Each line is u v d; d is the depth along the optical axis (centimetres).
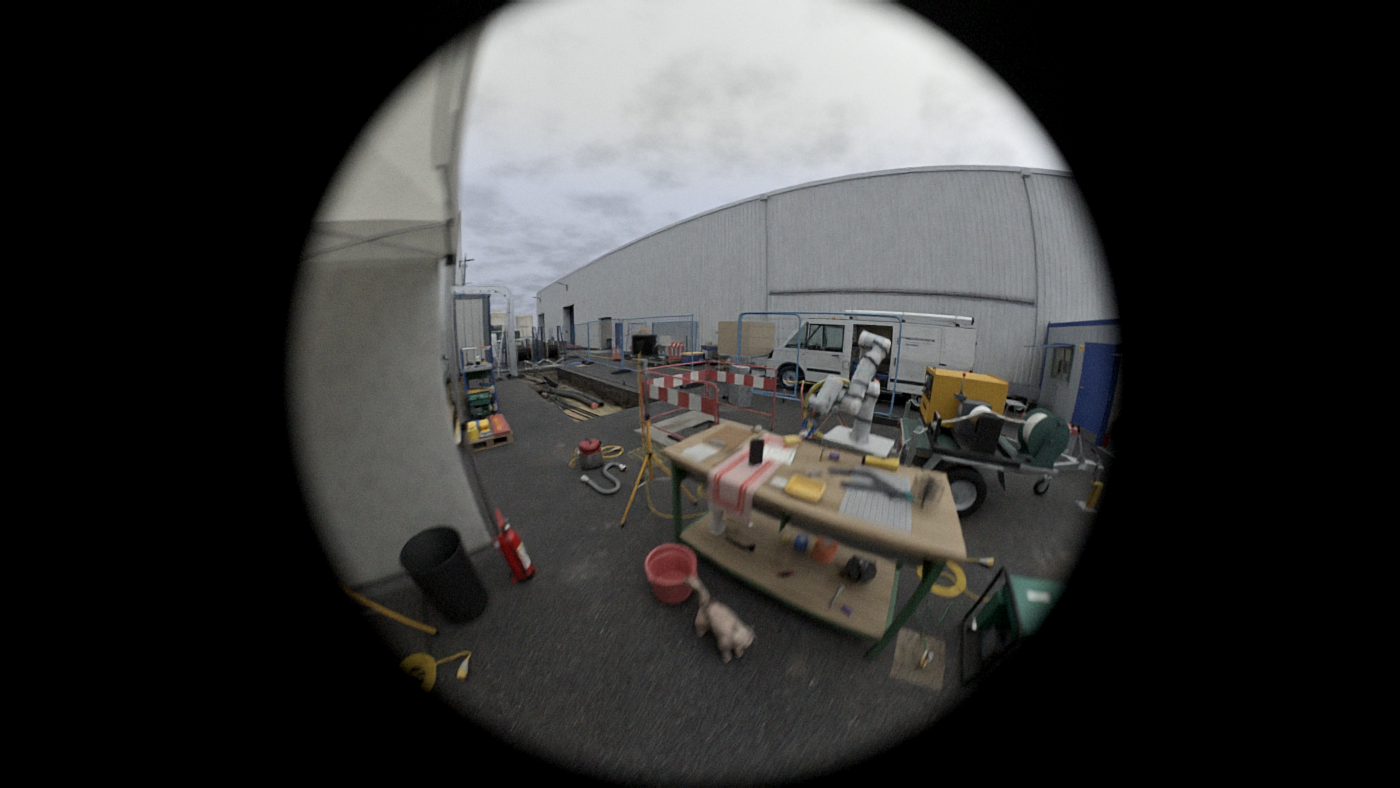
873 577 99.4
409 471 90.0
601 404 689.0
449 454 110.4
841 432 174.3
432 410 102.1
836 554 127.3
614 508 204.2
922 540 61.5
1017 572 75.9
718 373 448.6
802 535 139.4
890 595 89.6
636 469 273.7
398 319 81.9
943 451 162.0
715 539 149.3
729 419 444.5
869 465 117.2
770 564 126.4
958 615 72.6
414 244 83.9
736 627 80.0
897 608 93.8
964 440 167.8
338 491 52.3
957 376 196.6
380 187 49.9
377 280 68.8
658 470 274.1
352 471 61.4
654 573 132.4
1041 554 75.3
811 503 92.4
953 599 84.0
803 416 331.4
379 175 45.0
